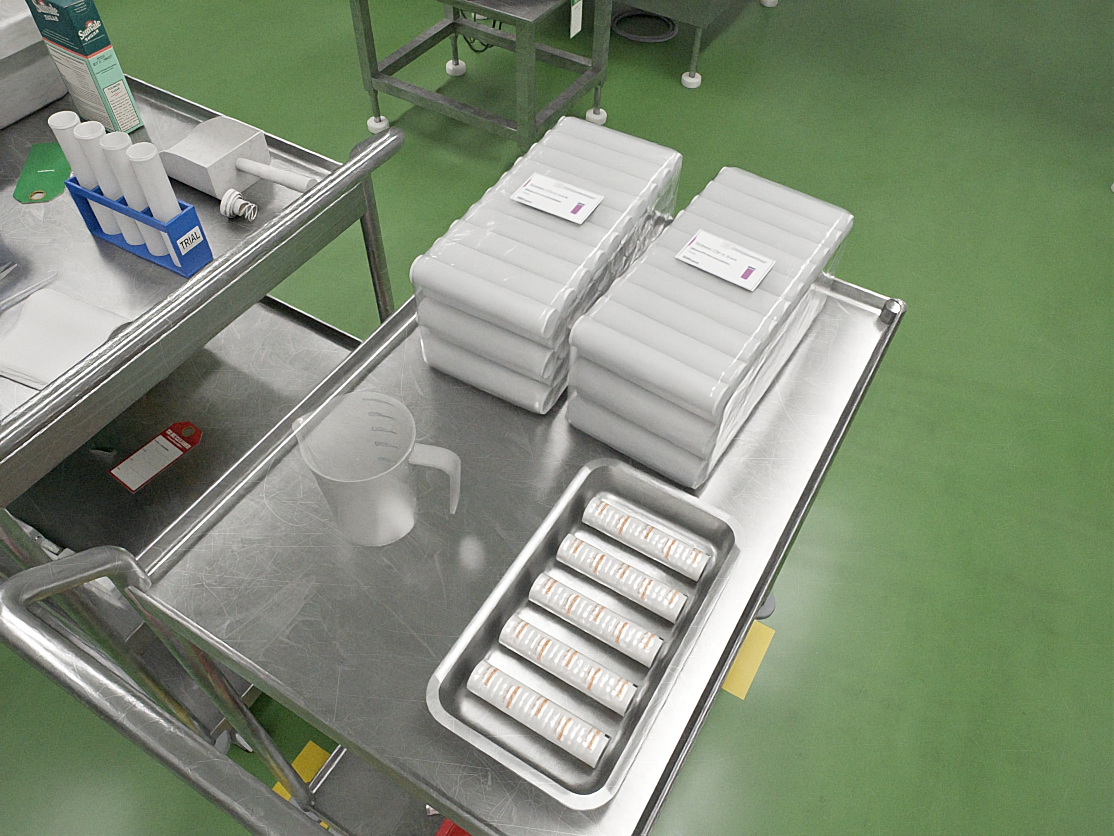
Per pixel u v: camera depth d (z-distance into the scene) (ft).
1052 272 7.591
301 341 4.482
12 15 3.785
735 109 9.180
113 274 3.116
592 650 2.233
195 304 2.516
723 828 4.572
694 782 4.719
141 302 3.026
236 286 3.035
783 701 5.026
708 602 2.209
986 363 6.847
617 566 2.296
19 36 3.476
